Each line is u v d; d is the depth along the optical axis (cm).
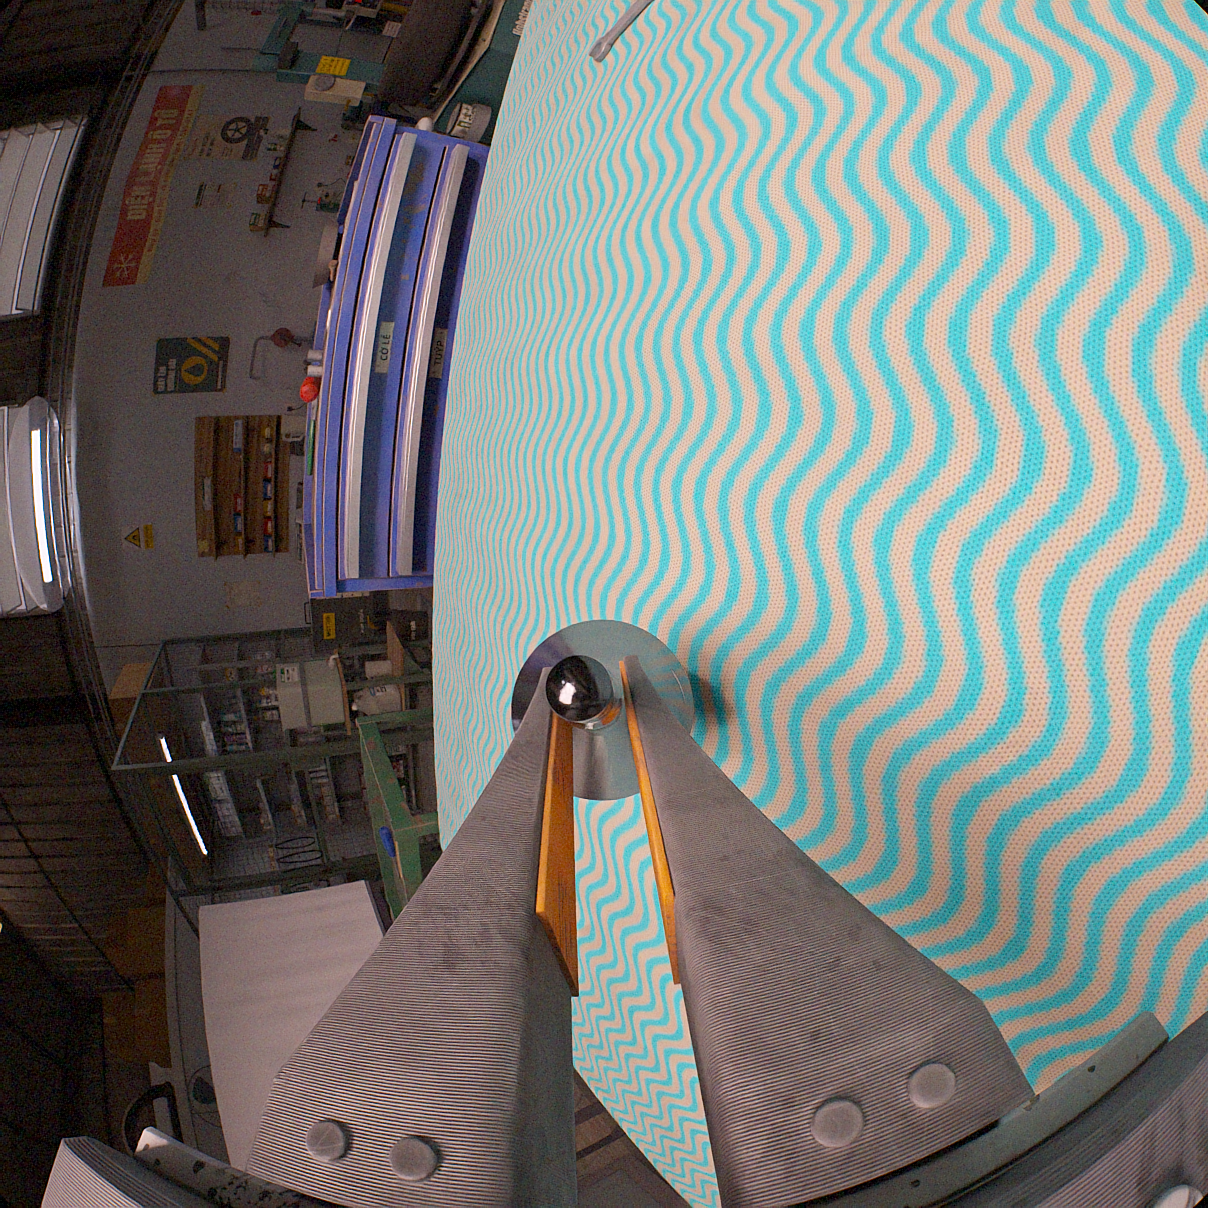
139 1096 122.1
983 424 11.9
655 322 23.9
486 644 46.0
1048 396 9.9
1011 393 10.9
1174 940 5.7
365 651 285.5
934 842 13.8
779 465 18.8
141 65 102.9
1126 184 5.4
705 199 19.6
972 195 9.9
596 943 33.8
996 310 10.6
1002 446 11.5
